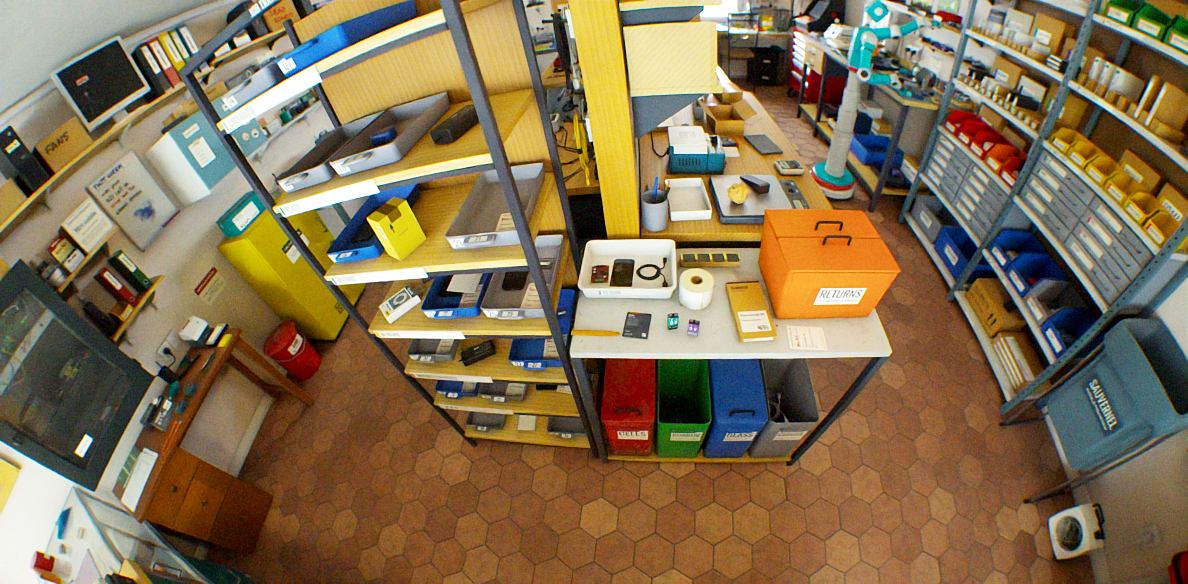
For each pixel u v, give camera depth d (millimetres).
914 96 1532
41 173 624
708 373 1347
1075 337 819
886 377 1477
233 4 1501
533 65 720
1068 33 530
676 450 1390
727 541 1258
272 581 1407
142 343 1330
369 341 2374
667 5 614
